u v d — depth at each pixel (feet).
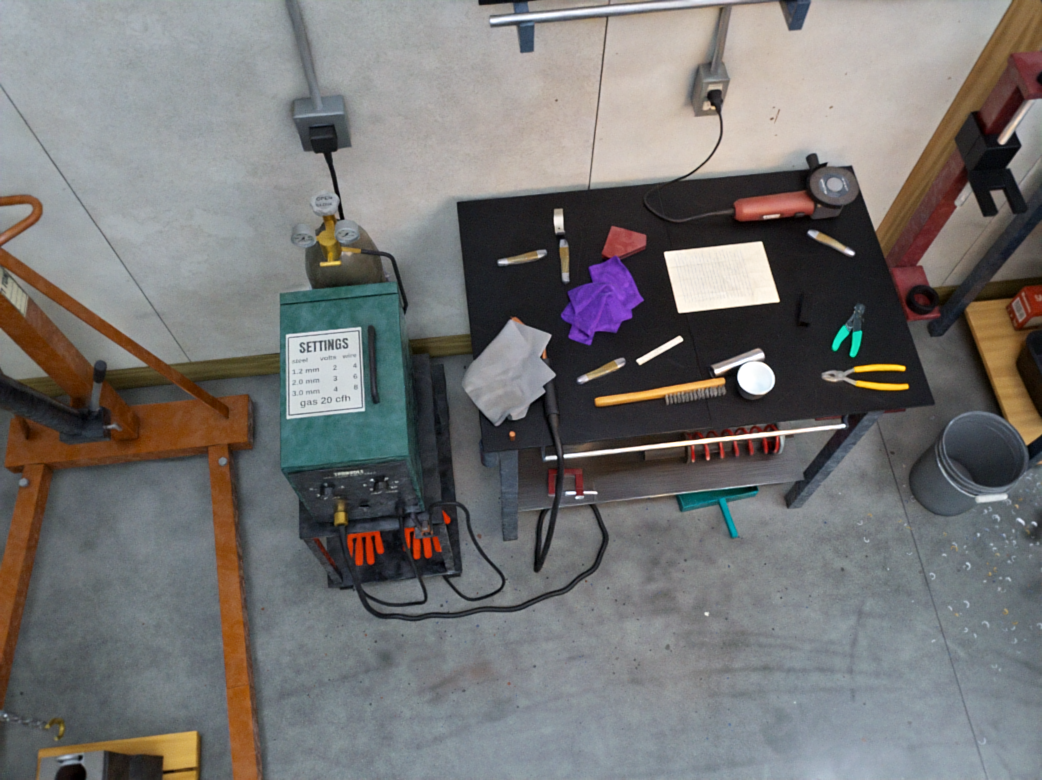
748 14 6.040
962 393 9.667
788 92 6.756
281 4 5.547
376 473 6.156
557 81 6.392
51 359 7.313
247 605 8.696
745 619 8.637
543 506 8.415
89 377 7.818
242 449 8.967
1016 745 8.143
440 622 8.627
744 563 8.872
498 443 6.359
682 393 6.453
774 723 8.231
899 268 8.200
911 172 7.826
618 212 7.215
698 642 8.545
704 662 8.465
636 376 6.585
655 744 8.155
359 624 8.619
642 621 8.630
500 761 8.095
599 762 8.090
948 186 7.201
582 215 7.202
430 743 8.160
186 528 9.027
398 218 7.581
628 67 6.349
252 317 8.689
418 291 8.617
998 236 8.916
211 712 8.274
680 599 8.720
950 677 8.402
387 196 7.309
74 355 7.563
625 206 7.240
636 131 6.954
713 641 8.548
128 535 8.995
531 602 8.658
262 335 9.005
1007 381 9.074
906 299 8.031
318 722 8.237
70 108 6.090
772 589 8.761
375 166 6.971
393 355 6.295
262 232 7.538
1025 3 6.223
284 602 8.709
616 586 8.775
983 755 8.108
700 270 6.977
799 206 7.038
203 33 5.672
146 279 7.938
